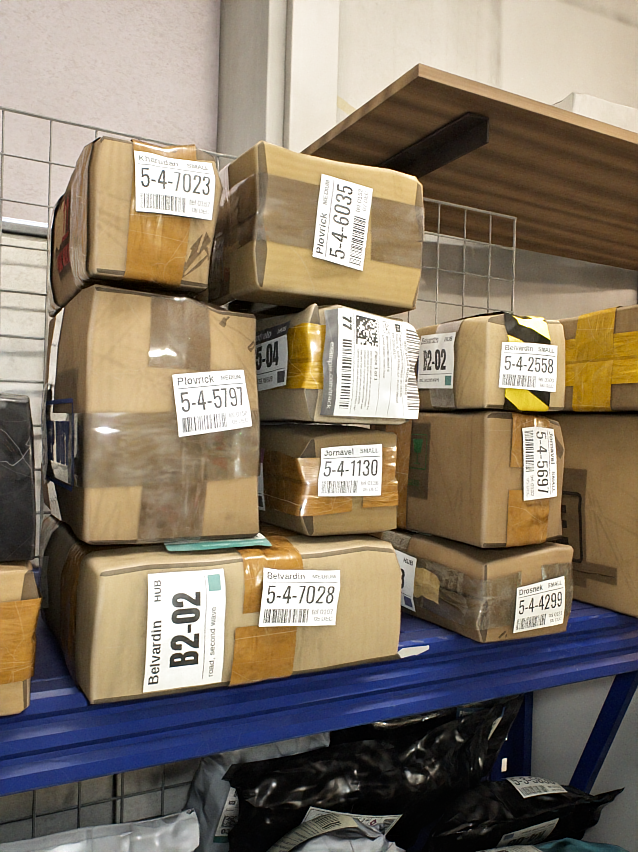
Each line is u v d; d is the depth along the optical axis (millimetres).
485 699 595
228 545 464
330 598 473
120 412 432
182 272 450
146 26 1502
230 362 467
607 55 1748
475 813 727
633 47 1791
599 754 932
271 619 452
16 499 405
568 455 715
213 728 487
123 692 418
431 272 1514
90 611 423
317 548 490
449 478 592
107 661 413
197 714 477
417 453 634
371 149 1046
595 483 685
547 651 626
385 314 546
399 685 553
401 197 509
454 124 941
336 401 482
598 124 964
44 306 849
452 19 1527
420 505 629
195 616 429
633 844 939
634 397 628
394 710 551
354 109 1417
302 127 1333
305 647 470
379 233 502
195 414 447
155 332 442
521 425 565
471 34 1552
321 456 497
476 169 1114
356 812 744
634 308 632
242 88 1444
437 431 610
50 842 601
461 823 714
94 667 411
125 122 1485
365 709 540
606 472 675
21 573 396
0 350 827
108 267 428
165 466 444
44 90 1411
